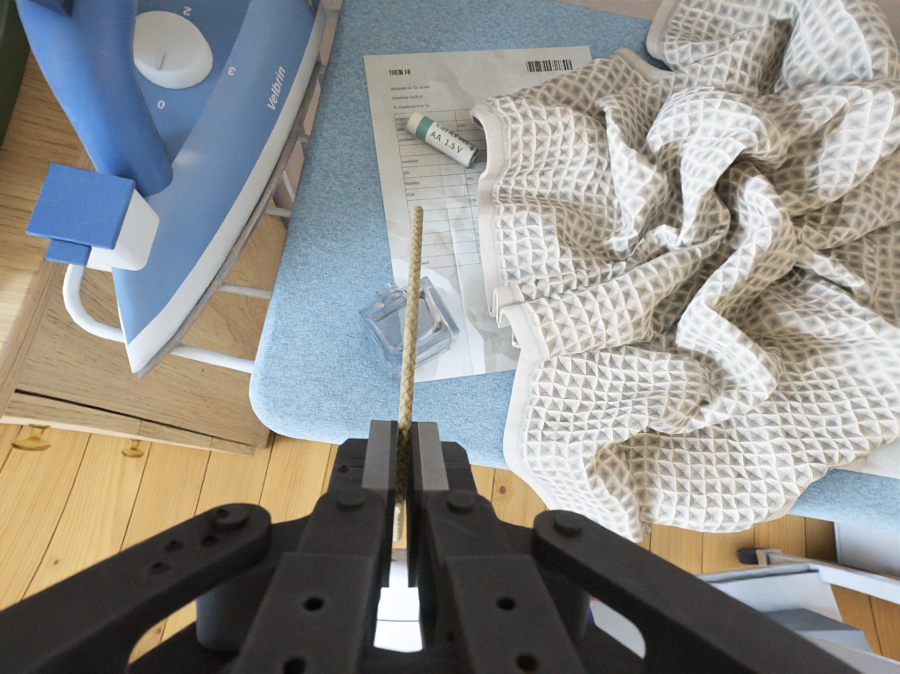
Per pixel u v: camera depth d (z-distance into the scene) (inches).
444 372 13.16
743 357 12.11
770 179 14.26
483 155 14.68
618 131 13.16
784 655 2.74
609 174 14.30
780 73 15.33
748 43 14.59
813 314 13.05
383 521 3.63
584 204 14.51
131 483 42.78
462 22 15.65
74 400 18.08
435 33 15.45
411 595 13.57
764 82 16.01
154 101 11.76
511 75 15.38
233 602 3.25
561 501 13.60
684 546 46.71
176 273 12.24
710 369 13.34
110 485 42.57
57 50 9.01
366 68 14.89
